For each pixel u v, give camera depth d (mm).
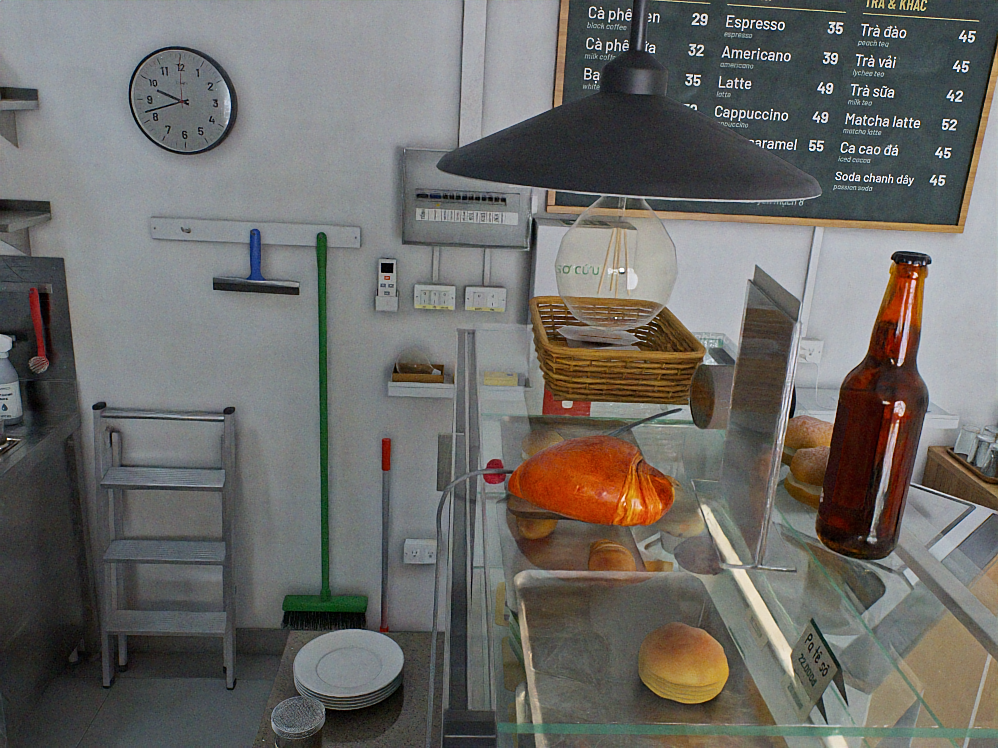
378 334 2570
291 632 1543
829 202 2499
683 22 2326
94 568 2767
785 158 2453
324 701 1339
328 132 2382
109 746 2460
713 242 2532
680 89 2380
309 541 2774
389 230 2475
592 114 573
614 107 576
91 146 2363
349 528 2767
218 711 2621
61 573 2554
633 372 999
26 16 2254
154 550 2623
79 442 2602
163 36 2285
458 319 2567
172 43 2292
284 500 2725
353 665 1417
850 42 2363
